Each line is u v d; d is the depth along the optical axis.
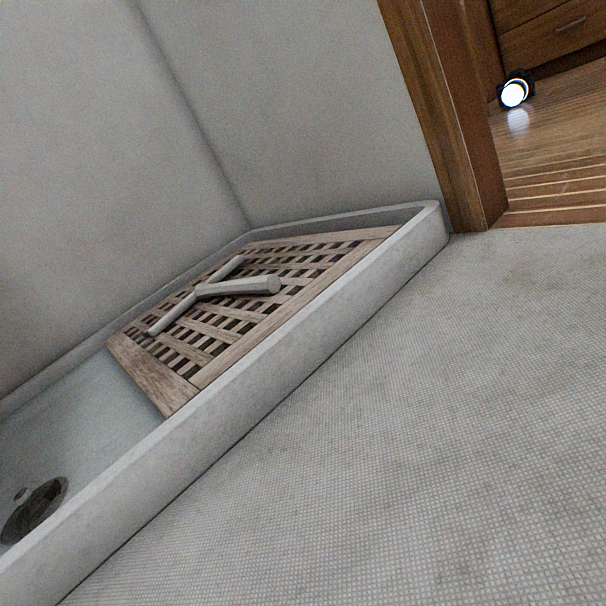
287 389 0.388
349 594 0.197
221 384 0.350
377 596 0.189
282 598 0.210
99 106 0.761
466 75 0.454
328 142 0.633
